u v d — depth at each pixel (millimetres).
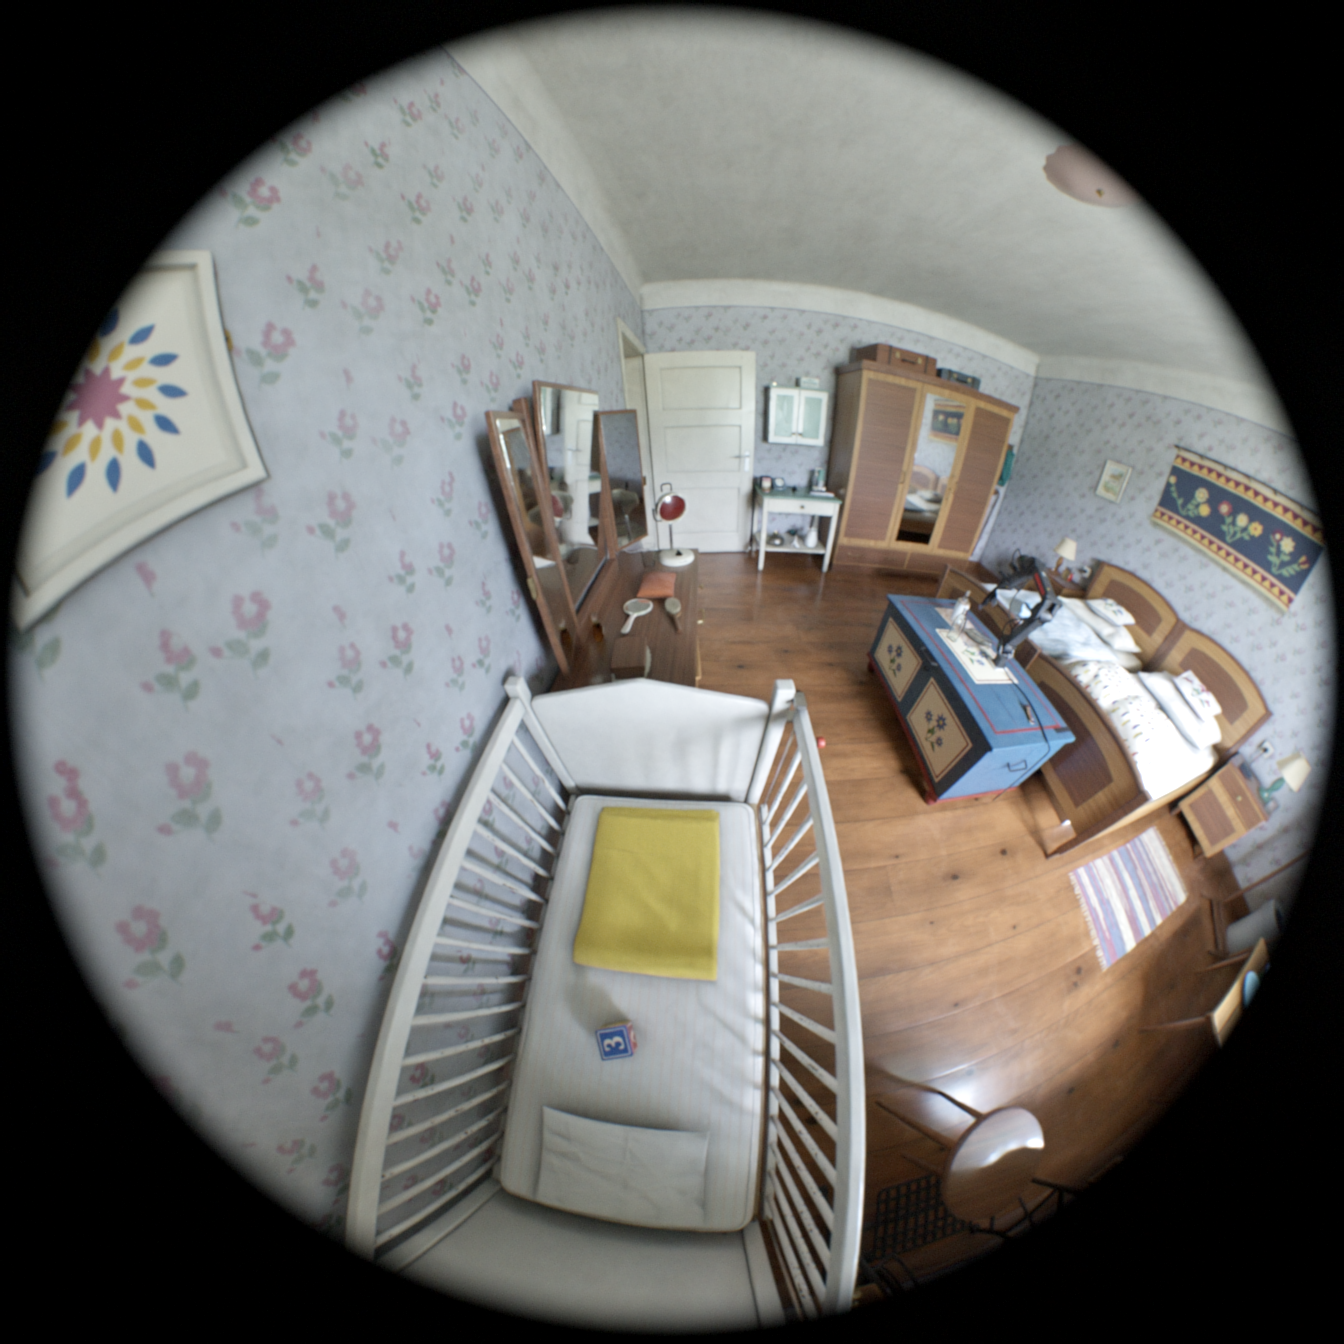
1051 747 868
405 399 340
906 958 796
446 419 443
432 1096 234
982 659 1192
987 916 811
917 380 1687
